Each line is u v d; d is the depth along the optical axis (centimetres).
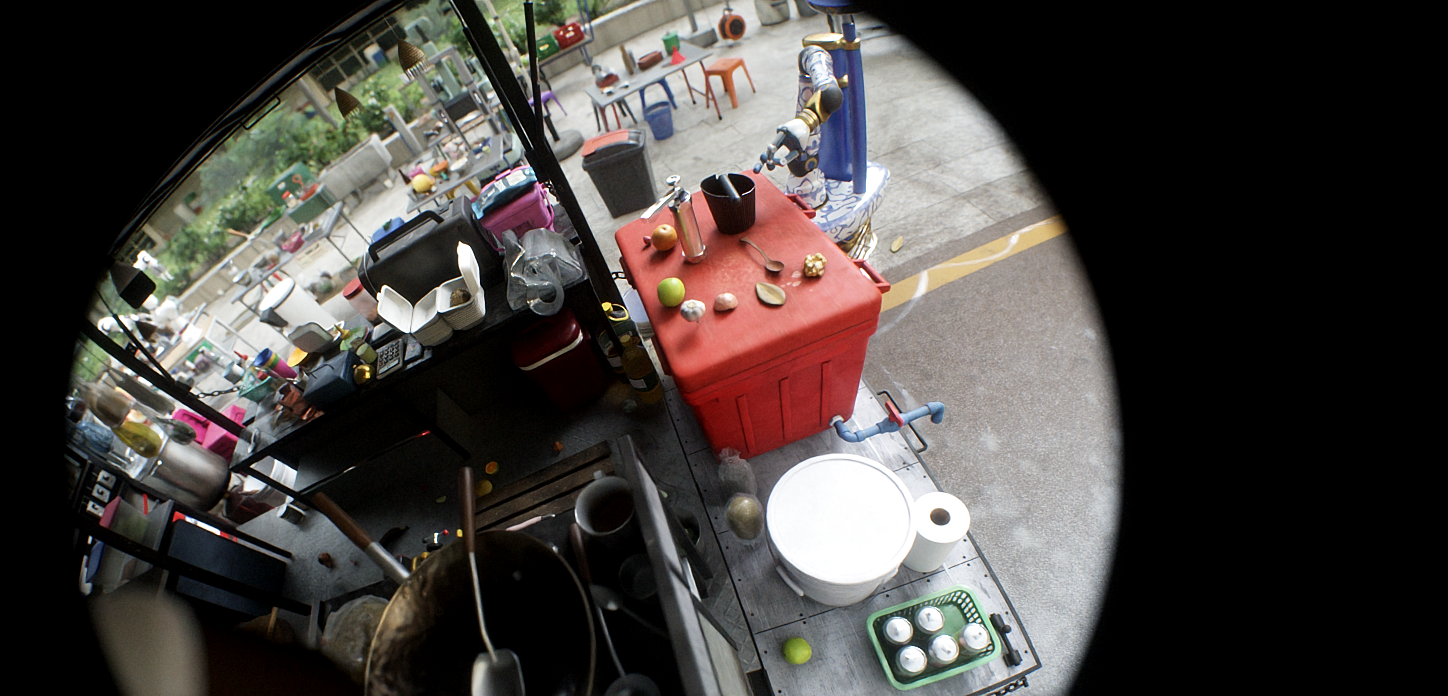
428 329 146.8
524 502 171.6
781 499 102.9
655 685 66.6
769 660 116.7
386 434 194.3
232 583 87.0
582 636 63.5
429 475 204.9
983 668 95.6
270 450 172.9
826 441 140.1
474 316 145.5
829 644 112.9
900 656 95.6
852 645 110.5
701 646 66.3
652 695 68.2
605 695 69.0
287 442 171.3
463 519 74.9
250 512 287.6
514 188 139.8
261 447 172.4
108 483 186.3
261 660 15.7
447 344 152.2
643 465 80.7
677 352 106.9
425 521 191.6
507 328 148.8
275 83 133.6
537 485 174.0
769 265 108.4
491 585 77.8
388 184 578.3
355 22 122.3
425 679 73.6
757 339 99.6
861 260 102.9
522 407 203.0
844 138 148.4
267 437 174.3
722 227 119.5
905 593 111.2
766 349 99.2
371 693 69.4
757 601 125.4
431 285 160.8
